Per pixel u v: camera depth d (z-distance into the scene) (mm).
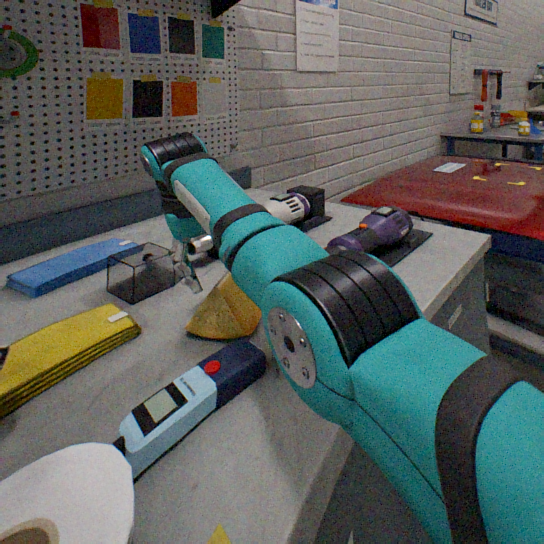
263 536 447
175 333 660
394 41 2356
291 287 309
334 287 307
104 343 626
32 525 425
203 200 447
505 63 4335
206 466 487
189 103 1254
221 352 579
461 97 3315
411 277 823
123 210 1105
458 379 245
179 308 723
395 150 2428
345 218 1150
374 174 2236
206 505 465
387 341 286
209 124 1318
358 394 271
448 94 3084
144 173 1171
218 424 520
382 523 601
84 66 1018
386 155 2340
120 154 1096
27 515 430
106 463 445
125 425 501
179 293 769
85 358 611
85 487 435
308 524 469
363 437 274
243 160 1465
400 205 1517
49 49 960
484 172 1863
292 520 454
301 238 385
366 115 2145
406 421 247
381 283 318
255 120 1503
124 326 646
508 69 4446
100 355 625
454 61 3122
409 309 313
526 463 218
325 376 283
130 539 412
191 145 539
